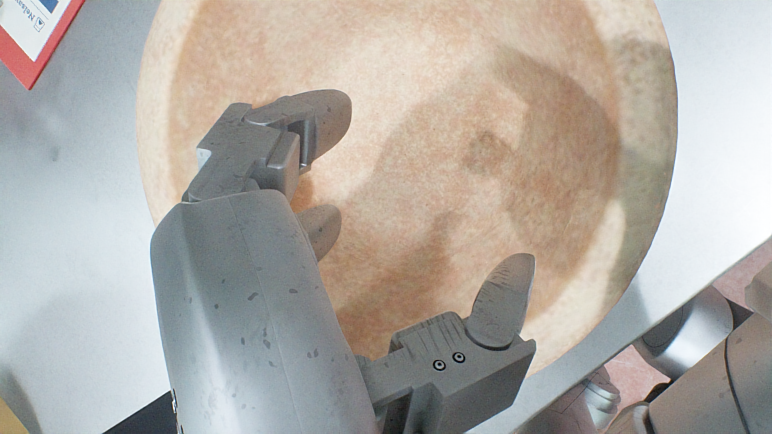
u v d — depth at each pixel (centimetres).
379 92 36.4
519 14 28.1
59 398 51.3
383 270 35.2
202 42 30.5
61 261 48.9
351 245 36.7
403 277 34.4
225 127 17.5
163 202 31.6
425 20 33.5
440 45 34.5
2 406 58.9
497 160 34.6
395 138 36.5
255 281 12.1
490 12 29.8
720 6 31.7
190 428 11.2
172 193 31.3
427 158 36.1
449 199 36.0
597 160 25.6
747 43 31.5
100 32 44.3
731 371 9.2
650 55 23.8
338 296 33.4
